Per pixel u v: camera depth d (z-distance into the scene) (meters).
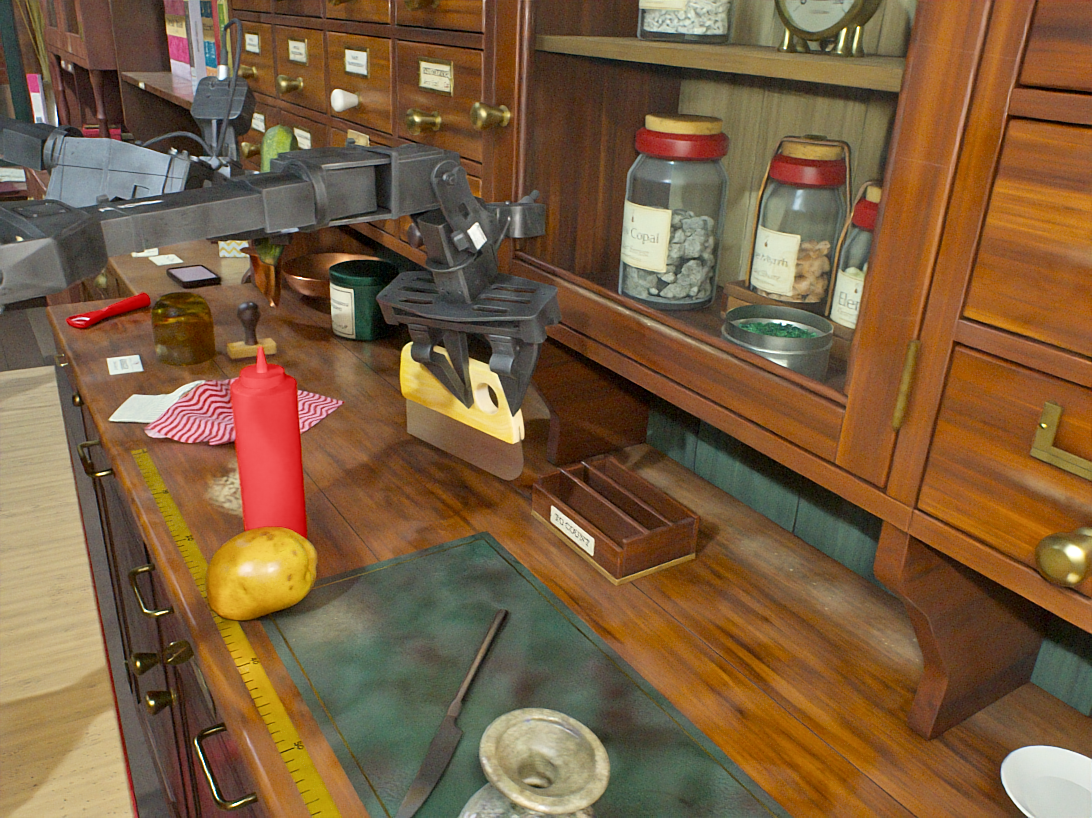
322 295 1.467
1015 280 0.435
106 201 0.520
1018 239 0.430
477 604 0.769
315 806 0.569
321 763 0.602
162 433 1.018
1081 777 0.610
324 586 0.783
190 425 1.017
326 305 1.497
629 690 0.680
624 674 0.696
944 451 0.486
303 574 0.722
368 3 0.982
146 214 0.499
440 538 0.862
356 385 1.193
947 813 0.586
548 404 0.976
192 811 1.216
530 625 0.746
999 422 0.456
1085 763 0.614
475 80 0.823
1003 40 0.419
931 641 0.596
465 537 0.865
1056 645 0.684
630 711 0.660
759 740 0.639
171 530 0.853
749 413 0.605
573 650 0.720
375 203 0.611
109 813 0.572
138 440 1.020
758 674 0.703
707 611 0.775
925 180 0.465
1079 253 0.408
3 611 0.751
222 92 0.815
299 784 0.585
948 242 0.461
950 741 0.646
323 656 0.700
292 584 0.713
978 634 0.622
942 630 0.589
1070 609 0.442
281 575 0.707
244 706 0.647
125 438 1.023
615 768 0.609
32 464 0.984
